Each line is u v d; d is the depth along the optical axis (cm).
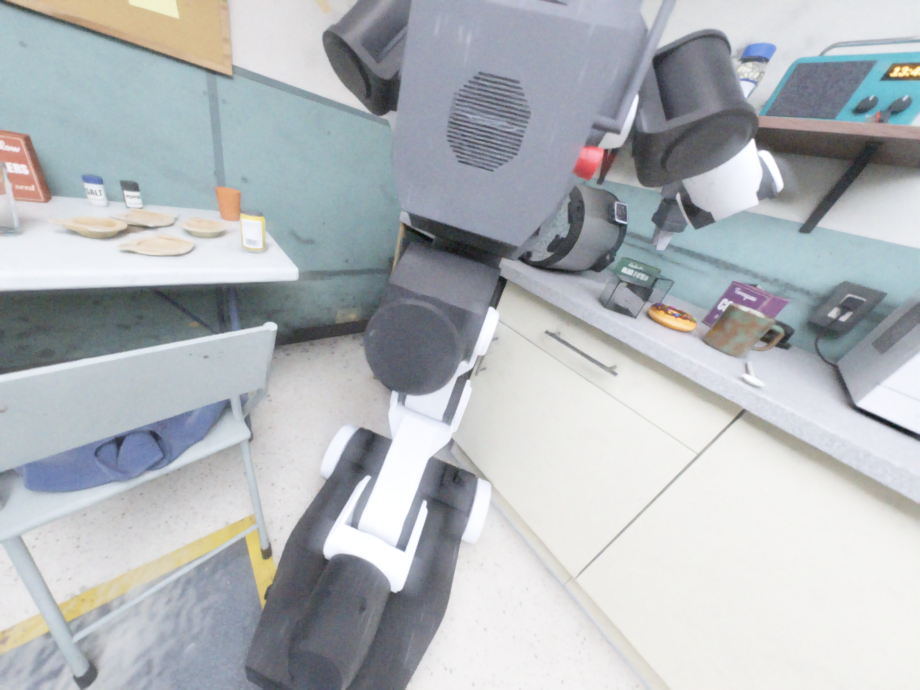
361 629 55.8
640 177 43.0
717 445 60.3
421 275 37.8
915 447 48.5
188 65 98.8
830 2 76.4
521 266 90.4
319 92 123.6
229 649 71.7
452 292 36.8
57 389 36.6
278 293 156.0
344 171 145.1
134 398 44.1
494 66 28.2
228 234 100.6
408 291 36.6
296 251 150.6
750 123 33.5
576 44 26.0
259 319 156.9
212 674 68.0
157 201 110.8
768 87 85.8
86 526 84.5
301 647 52.1
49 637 66.9
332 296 176.4
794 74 73.6
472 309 35.7
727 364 60.5
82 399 39.3
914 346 51.4
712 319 82.3
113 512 88.6
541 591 98.1
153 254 74.8
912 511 44.4
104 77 90.2
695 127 34.2
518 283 85.4
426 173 34.0
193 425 67.3
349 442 104.0
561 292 76.5
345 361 174.1
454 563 83.8
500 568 101.0
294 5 106.6
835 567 50.8
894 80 63.6
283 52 111.1
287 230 143.1
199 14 93.8
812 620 53.7
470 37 27.8
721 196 48.5
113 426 44.9
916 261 72.5
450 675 76.9
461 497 97.7
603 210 83.0
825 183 80.8
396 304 32.0
